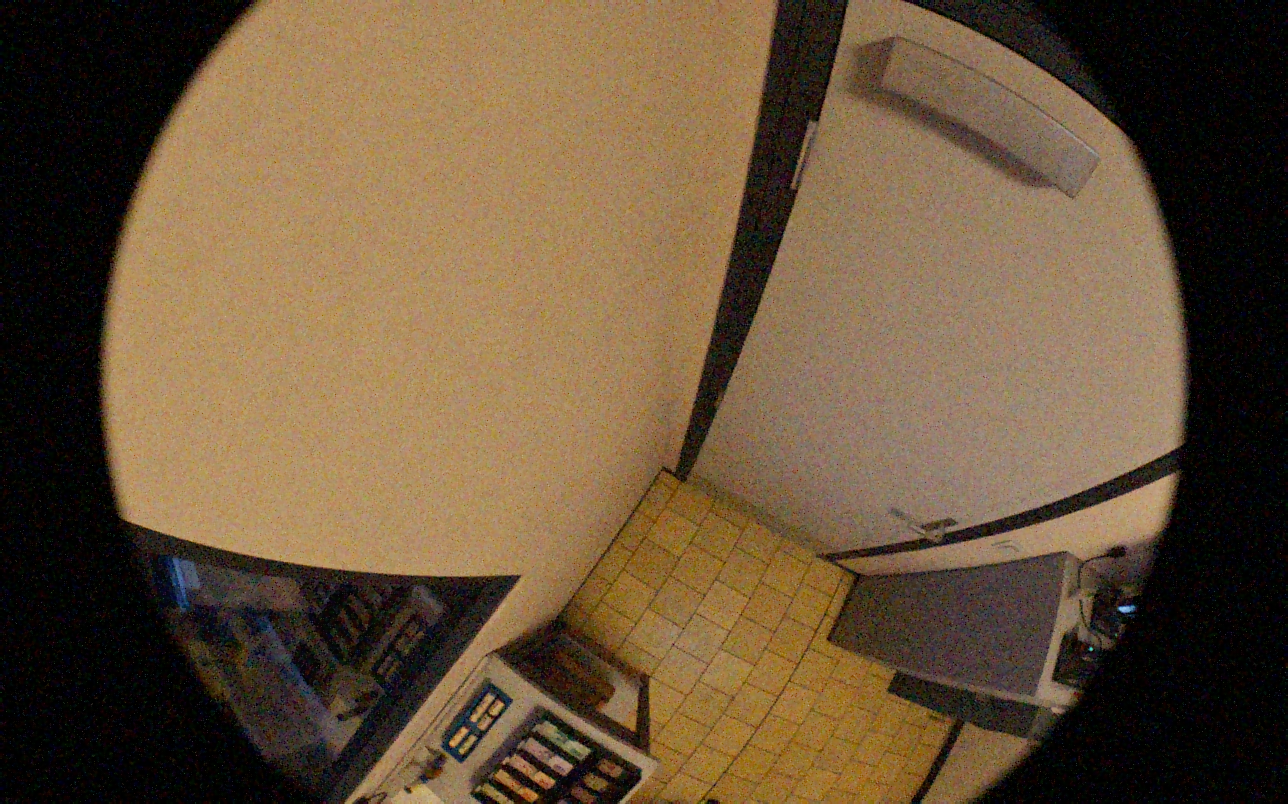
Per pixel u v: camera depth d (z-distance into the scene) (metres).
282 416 0.143
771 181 0.427
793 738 1.138
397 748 0.460
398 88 0.118
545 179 0.250
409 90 0.124
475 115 0.167
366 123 0.116
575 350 0.440
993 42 0.137
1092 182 0.149
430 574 0.361
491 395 0.332
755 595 1.582
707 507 1.839
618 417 0.738
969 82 0.168
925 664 0.727
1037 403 0.367
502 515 0.473
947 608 0.814
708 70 0.341
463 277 0.234
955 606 0.783
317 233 0.125
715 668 1.391
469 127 0.169
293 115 0.082
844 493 0.981
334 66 0.084
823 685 1.285
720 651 1.438
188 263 0.069
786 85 0.309
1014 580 0.602
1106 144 0.112
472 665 0.684
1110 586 0.359
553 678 1.125
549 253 0.305
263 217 0.095
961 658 0.607
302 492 0.170
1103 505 0.330
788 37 0.260
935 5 0.145
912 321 0.453
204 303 0.083
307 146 0.097
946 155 0.261
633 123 0.297
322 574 0.210
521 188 0.235
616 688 1.192
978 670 0.516
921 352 0.479
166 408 0.073
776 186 0.429
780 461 1.066
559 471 0.592
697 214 0.553
